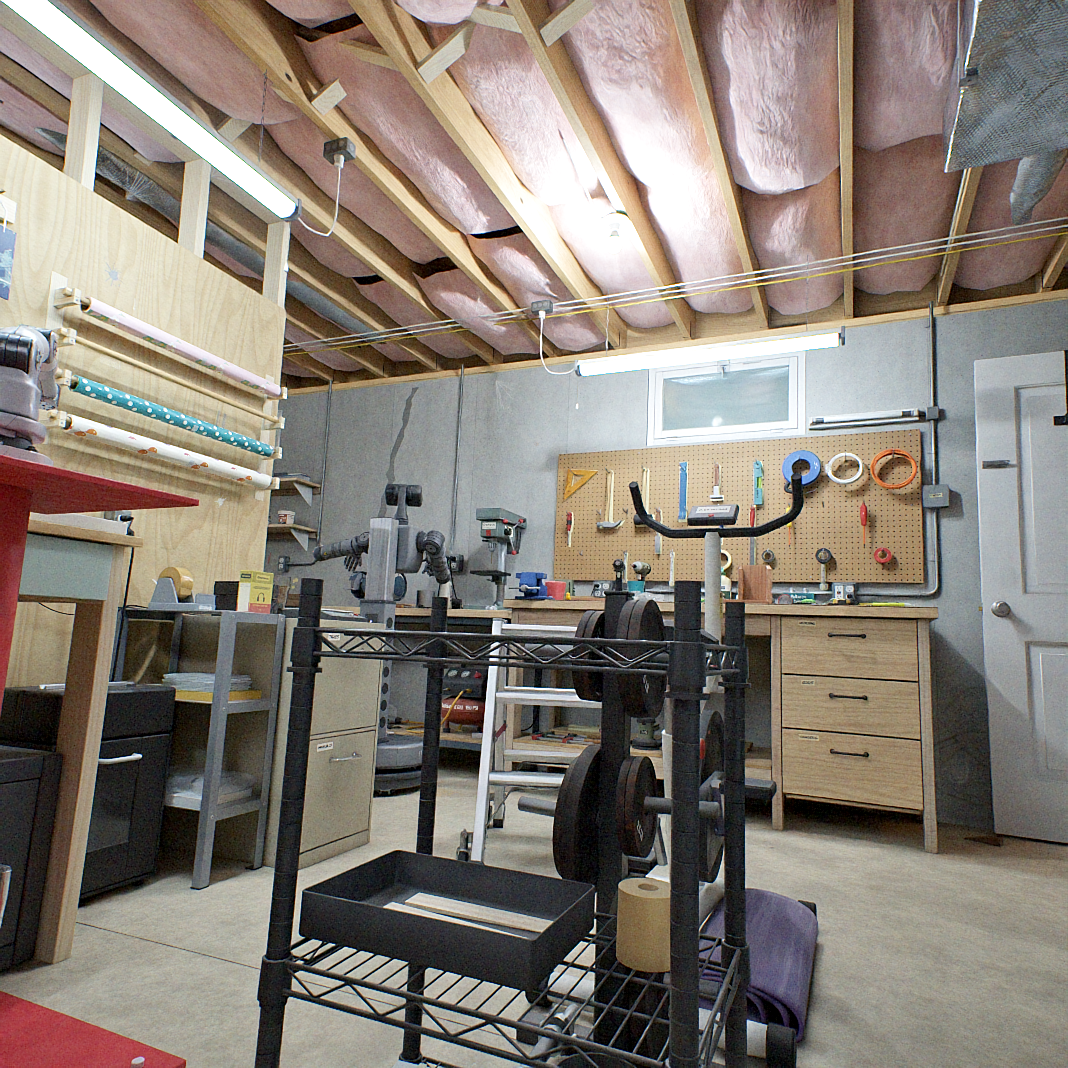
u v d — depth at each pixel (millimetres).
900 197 2928
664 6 2172
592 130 2568
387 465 4754
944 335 3556
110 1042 1265
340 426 4951
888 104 2408
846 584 3511
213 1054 1259
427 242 3397
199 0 2082
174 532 2523
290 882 821
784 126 2465
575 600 3411
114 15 2178
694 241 3339
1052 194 2858
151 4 2131
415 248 3467
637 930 823
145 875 2038
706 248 3388
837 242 3266
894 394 3605
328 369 5013
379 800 3176
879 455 3516
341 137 2603
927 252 3308
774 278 3593
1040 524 3174
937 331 3570
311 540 4916
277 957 807
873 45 2227
